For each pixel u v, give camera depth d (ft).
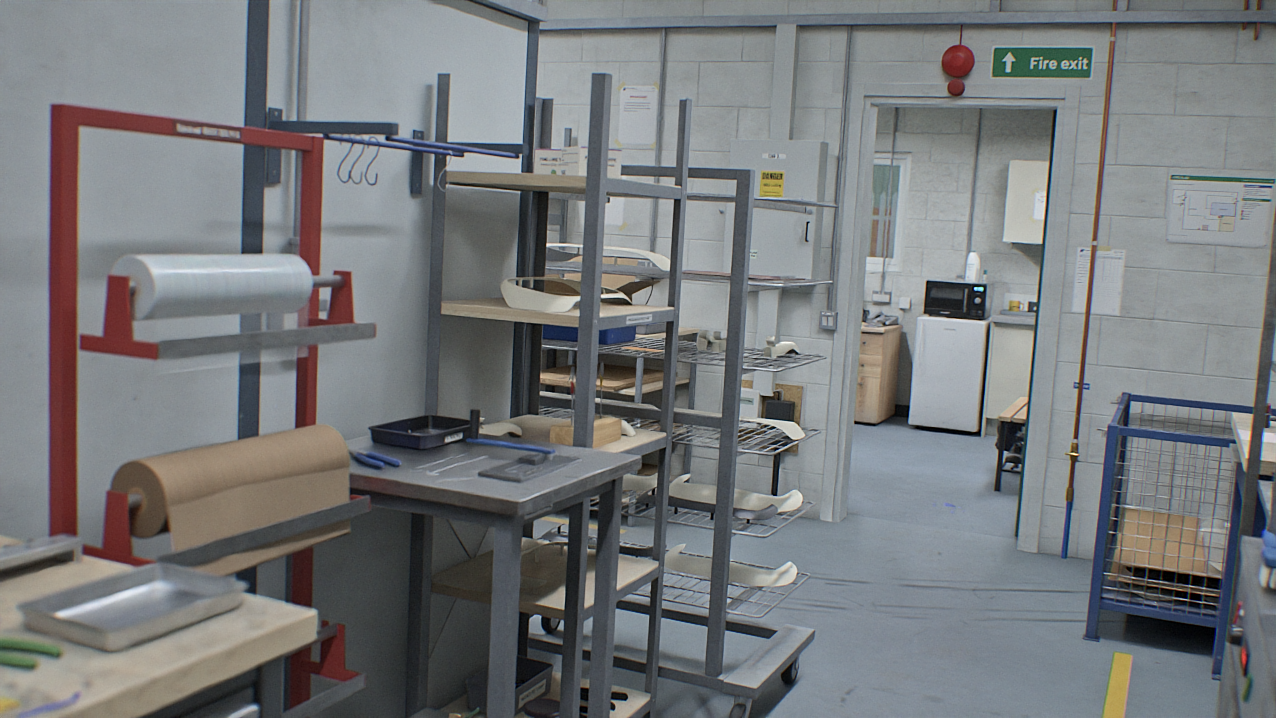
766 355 11.690
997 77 18.070
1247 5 16.485
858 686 12.511
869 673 12.902
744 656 13.224
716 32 19.875
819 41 19.170
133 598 5.076
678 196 10.334
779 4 19.393
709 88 20.005
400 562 9.789
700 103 20.092
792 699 12.068
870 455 25.827
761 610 14.867
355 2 8.579
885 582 16.362
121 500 5.949
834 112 19.162
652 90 20.427
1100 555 14.241
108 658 4.404
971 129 30.315
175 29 7.095
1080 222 17.753
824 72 19.177
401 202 9.326
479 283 10.476
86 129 6.590
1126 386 17.666
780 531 18.851
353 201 8.790
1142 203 17.375
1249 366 16.951
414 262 9.563
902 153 31.299
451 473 7.931
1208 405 16.906
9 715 3.862
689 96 20.163
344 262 8.765
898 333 30.973
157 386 7.250
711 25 19.730
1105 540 14.204
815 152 18.903
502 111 10.539
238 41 7.575
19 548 5.316
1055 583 16.732
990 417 28.897
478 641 11.055
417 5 9.255
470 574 10.151
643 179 20.632
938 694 12.397
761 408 19.969
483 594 9.681
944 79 18.402
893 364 30.786
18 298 6.303
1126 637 14.526
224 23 7.449
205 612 4.857
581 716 10.299
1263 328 9.887
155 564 5.261
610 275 20.079
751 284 10.820
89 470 6.840
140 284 5.903
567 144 20.927
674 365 10.618
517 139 10.818
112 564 5.537
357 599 9.303
